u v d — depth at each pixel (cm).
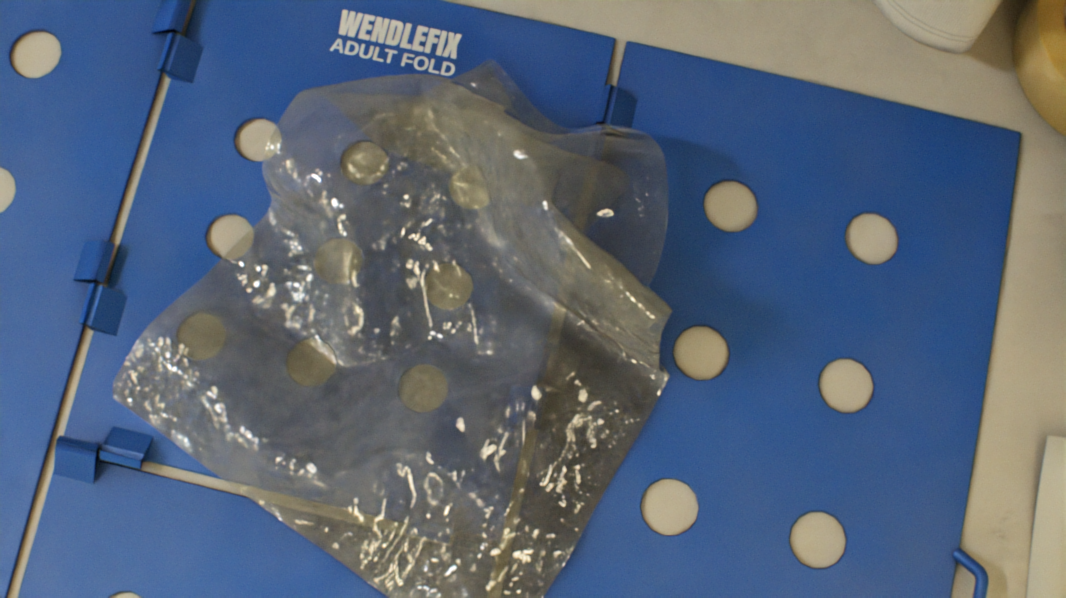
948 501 86.7
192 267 89.5
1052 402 88.6
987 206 91.2
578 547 85.7
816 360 88.7
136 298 89.0
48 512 85.7
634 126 92.1
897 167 91.7
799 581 85.4
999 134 92.4
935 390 88.3
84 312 87.5
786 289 89.7
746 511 86.4
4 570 84.8
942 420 87.9
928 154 92.0
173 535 85.5
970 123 92.5
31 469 86.3
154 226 90.1
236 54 92.9
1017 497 87.2
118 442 86.0
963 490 86.8
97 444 85.8
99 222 90.1
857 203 91.1
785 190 91.2
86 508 85.8
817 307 89.5
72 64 92.6
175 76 92.0
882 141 92.1
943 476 87.0
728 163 91.6
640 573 85.4
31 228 89.9
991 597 85.7
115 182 90.7
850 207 91.0
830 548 86.3
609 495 86.5
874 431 87.7
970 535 86.6
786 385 88.3
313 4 93.8
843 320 89.3
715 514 86.3
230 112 91.9
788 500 86.6
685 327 89.0
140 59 92.7
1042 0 89.9
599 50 93.3
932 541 86.1
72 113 91.8
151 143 91.4
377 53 93.0
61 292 89.0
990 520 86.8
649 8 94.5
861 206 91.1
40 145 91.3
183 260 89.6
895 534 86.2
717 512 86.4
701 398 88.0
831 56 93.9
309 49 93.0
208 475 86.5
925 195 91.3
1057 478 86.8
